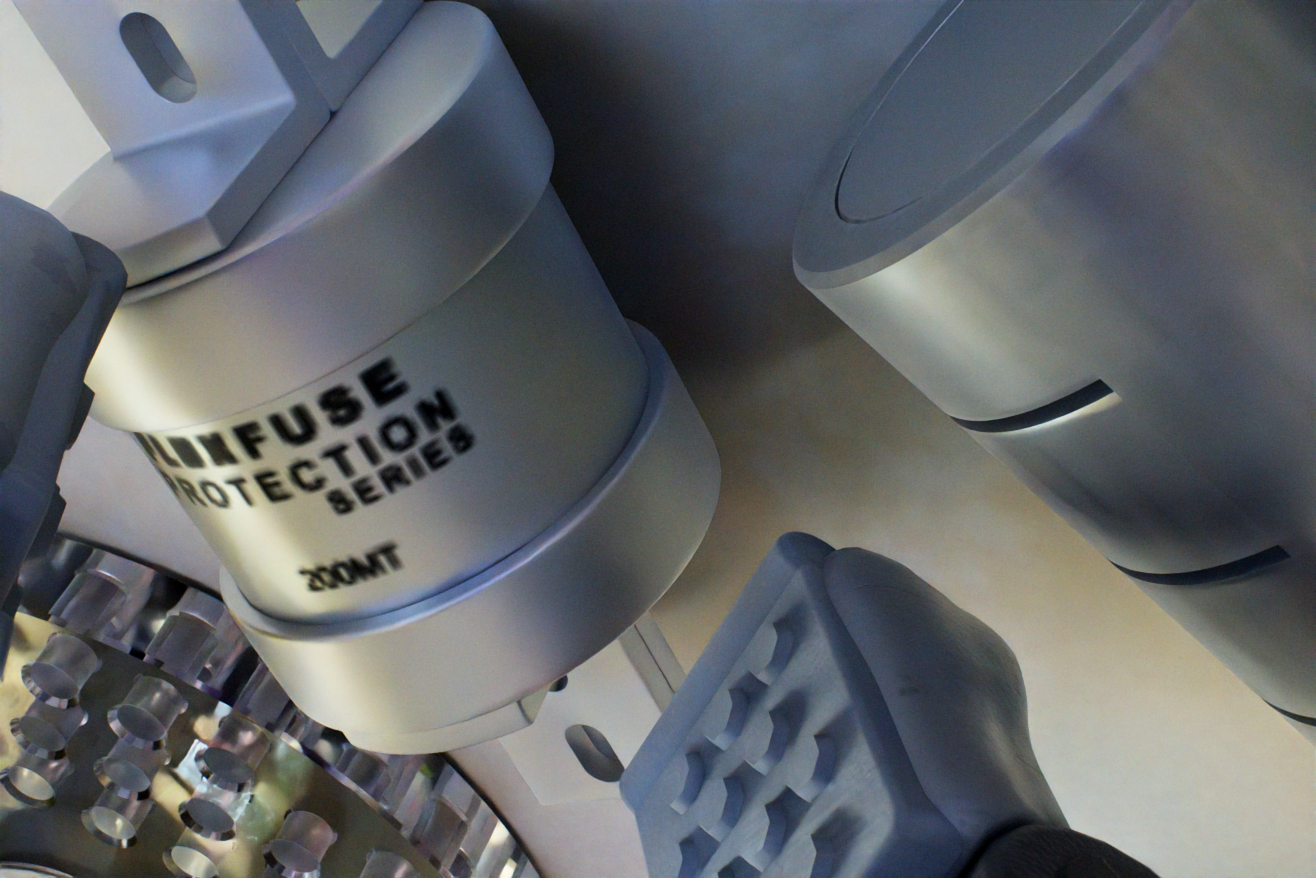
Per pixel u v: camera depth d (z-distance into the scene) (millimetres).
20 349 75
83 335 80
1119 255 76
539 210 105
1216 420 79
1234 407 78
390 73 104
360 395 99
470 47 102
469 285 100
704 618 140
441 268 97
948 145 83
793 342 122
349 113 102
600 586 107
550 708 124
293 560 105
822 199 94
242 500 103
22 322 76
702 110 114
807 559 97
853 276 82
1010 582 129
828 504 130
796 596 96
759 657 95
